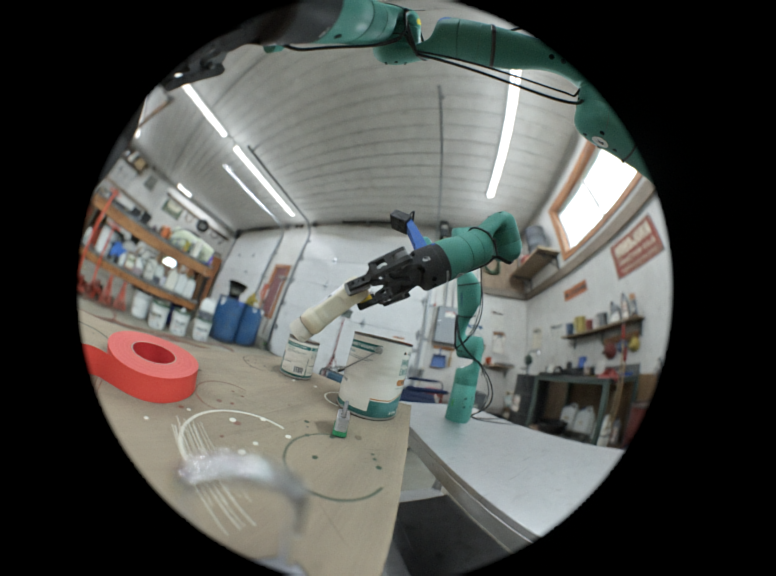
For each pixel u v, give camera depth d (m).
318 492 0.092
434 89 1.141
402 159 2.282
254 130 1.881
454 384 0.532
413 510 0.314
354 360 0.371
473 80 0.864
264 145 2.228
